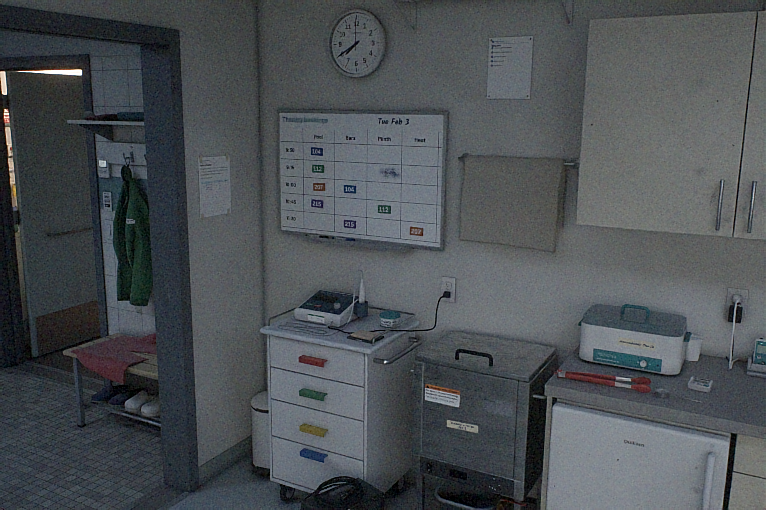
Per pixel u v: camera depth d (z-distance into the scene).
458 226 3.176
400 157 3.237
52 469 3.625
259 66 3.546
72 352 4.004
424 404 2.844
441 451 2.843
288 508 3.296
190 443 3.378
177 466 3.425
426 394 2.831
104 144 4.167
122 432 4.049
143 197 4.088
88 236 5.532
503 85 2.966
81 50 4.133
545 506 2.565
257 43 3.522
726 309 2.698
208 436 3.506
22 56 4.388
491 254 3.123
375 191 3.330
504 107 2.983
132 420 4.205
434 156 3.156
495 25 2.943
